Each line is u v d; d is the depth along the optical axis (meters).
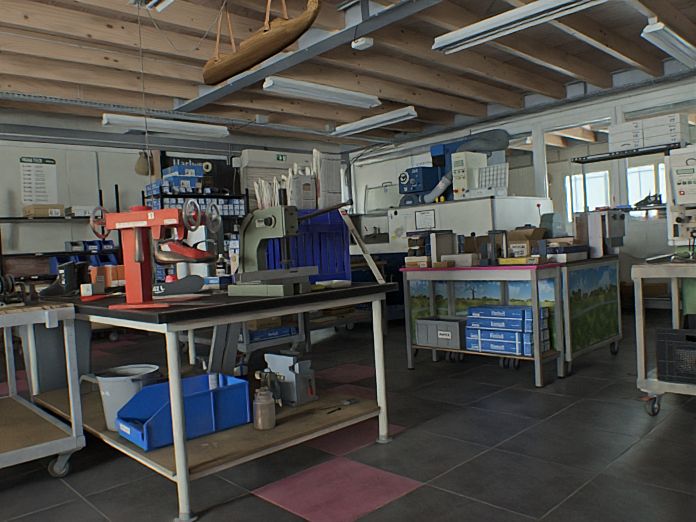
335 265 2.932
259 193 2.942
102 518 2.108
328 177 2.912
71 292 3.246
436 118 8.353
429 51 5.349
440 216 7.058
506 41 5.174
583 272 3.989
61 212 6.393
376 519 1.994
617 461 2.353
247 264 2.547
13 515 2.159
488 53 5.927
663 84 6.628
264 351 5.560
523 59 6.186
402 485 2.268
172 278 2.846
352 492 2.231
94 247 6.623
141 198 7.877
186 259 2.180
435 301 4.579
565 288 3.805
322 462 2.568
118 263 7.490
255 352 5.533
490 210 6.538
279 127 7.620
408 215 7.429
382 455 2.611
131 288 2.320
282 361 2.917
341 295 2.537
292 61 5.158
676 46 5.186
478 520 1.938
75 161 7.270
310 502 2.162
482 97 7.047
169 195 7.402
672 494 2.015
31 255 6.131
